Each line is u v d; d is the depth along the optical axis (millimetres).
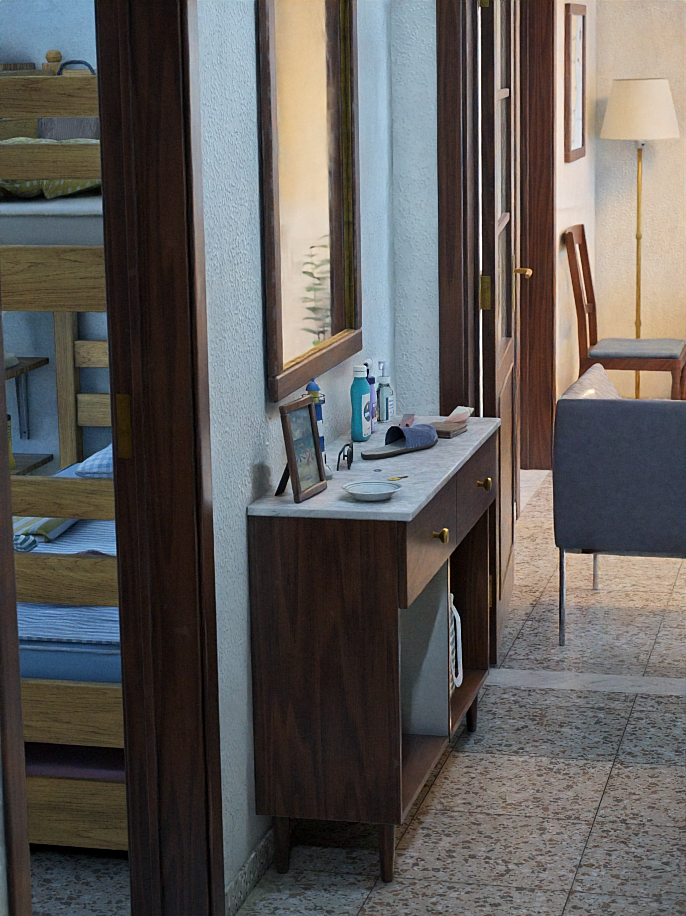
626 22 9408
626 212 9574
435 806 4699
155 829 3955
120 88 3699
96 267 4036
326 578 4145
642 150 9501
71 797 4345
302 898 4202
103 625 4371
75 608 4491
